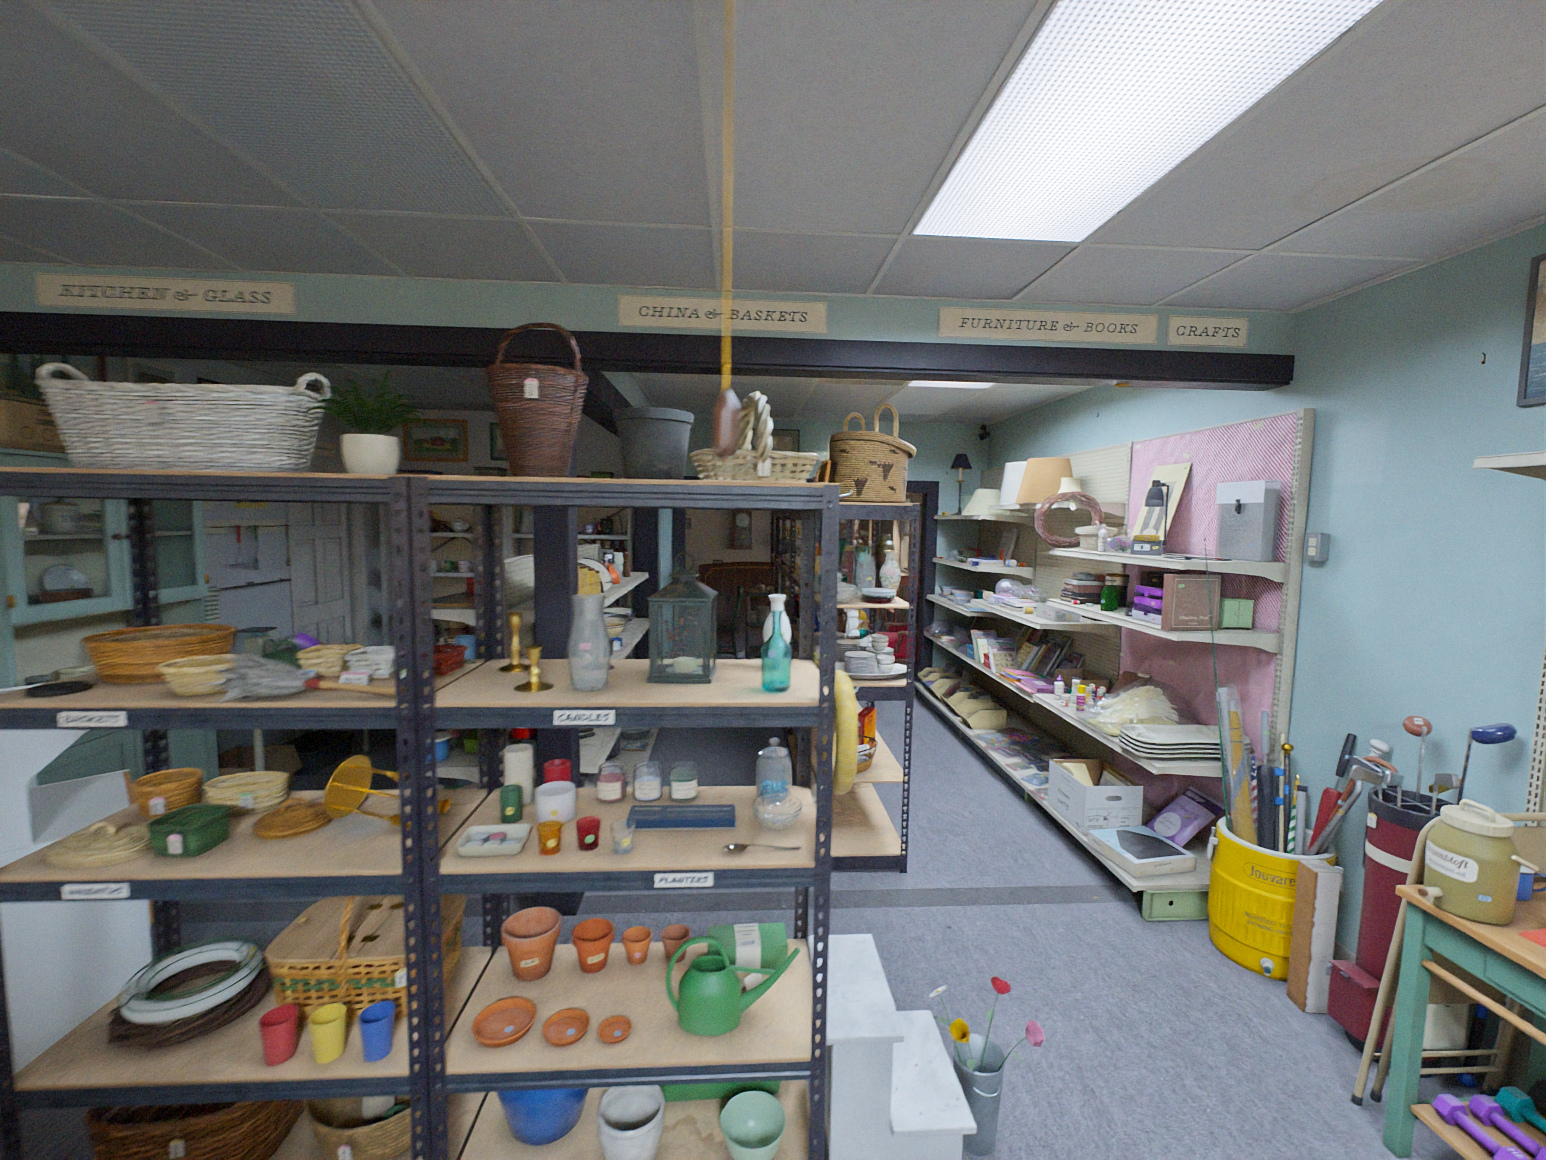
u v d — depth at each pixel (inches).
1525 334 80.64
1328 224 81.33
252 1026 65.63
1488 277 85.50
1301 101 57.86
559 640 111.77
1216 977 102.70
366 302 105.11
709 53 53.09
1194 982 101.50
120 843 60.21
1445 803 86.07
